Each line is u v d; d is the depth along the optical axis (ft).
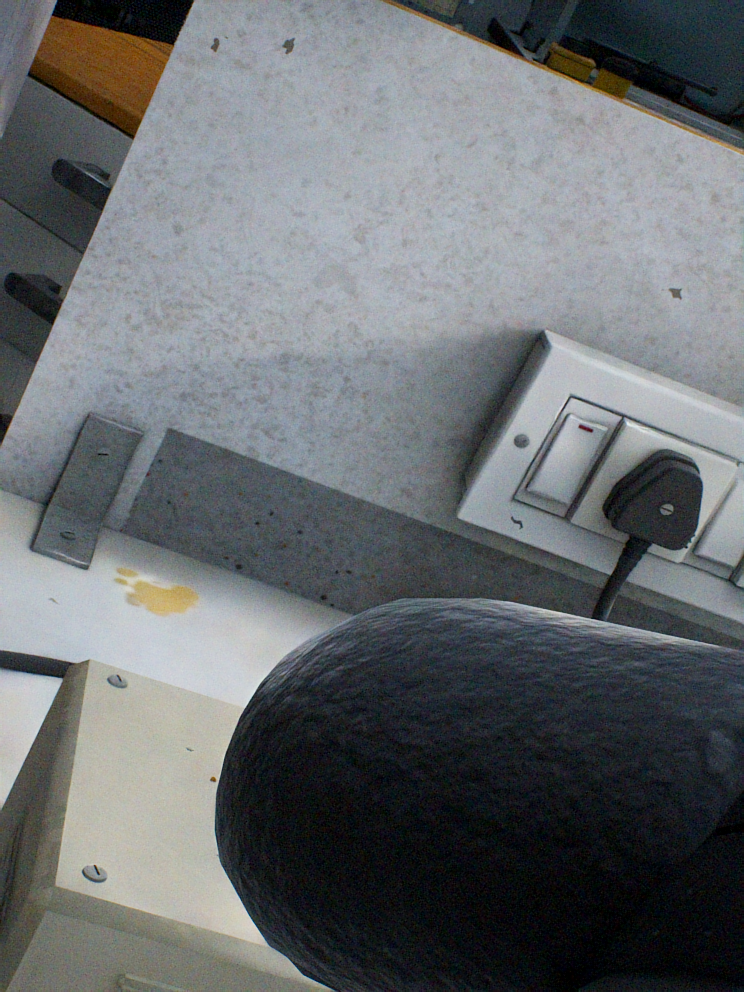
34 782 1.462
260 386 2.455
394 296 2.407
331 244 2.376
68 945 1.247
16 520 2.438
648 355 2.452
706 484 2.380
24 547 2.374
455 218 2.366
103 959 1.254
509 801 0.261
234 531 2.543
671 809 0.250
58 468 2.496
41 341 5.702
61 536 2.427
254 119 2.305
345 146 2.323
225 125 2.307
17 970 1.253
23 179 5.708
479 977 0.263
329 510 2.534
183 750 1.475
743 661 0.276
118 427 2.464
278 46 2.268
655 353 2.451
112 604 2.327
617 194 2.358
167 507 2.525
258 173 2.334
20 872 1.329
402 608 0.302
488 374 2.457
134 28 12.987
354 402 2.468
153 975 1.264
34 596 2.260
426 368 2.451
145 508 2.525
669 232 2.381
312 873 0.276
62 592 2.301
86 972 1.258
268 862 0.283
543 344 2.403
